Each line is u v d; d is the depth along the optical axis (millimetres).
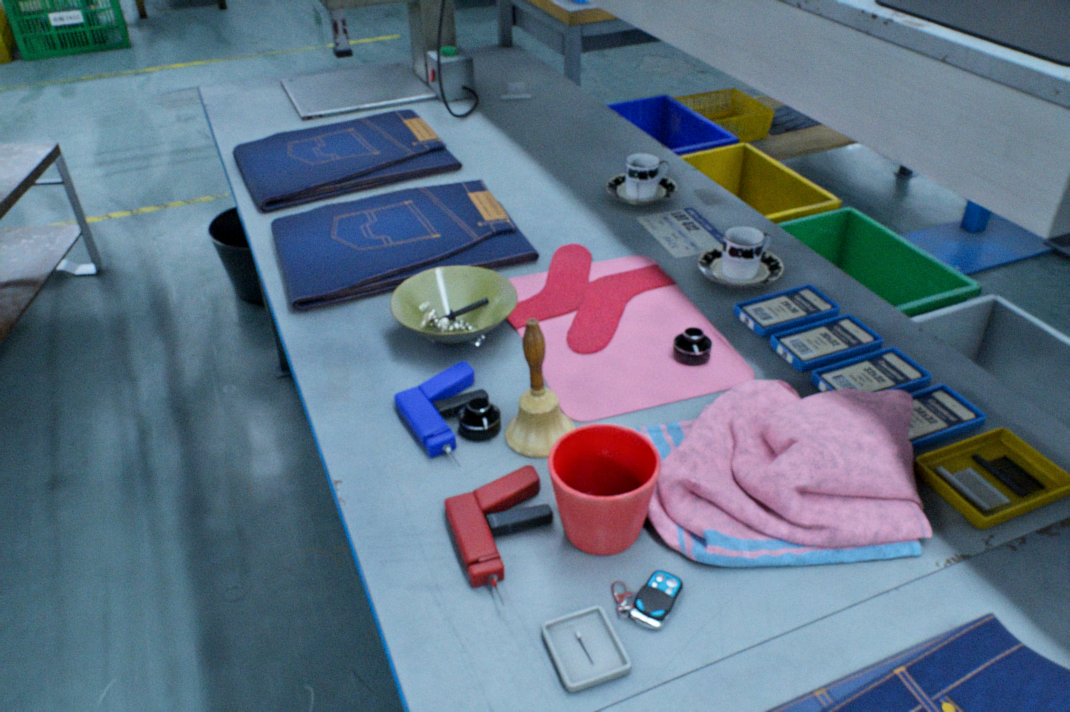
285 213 1486
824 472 854
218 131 1797
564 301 1232
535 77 2036
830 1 837
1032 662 748
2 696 1645
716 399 1005
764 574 838
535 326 911
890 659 755
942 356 1118
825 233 1895
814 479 852
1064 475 918
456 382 1061
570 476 885
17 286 2549
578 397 1061
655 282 1269
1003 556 851
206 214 3273
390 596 825
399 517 907
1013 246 2933
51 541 1958
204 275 2905
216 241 2619
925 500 913
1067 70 650
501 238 1362
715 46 1029
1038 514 894
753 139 3235
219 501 2049
